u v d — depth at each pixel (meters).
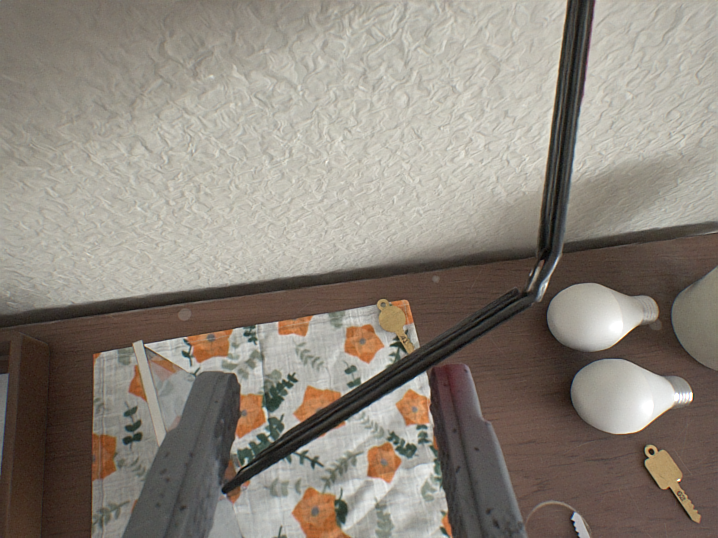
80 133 0.247
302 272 0.468
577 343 0.408
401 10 0.208
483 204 0.393
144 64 0.214
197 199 0.321
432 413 0.140
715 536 0.390
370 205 0.365
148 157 0.273
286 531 0.379
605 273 0.476
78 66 0.209
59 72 0.211
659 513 0.395
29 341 0.397
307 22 0.207
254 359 0.430
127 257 0.382
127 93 0.227
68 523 0.378
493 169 0.344
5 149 0.249
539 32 0.232
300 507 0.386
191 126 0.255
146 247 0.372
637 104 0.299
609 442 0.415
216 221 0.351
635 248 0.488
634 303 0.426
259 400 0.416
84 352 0.429
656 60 0.264
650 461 0.408
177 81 0.225
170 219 0.339
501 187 0.371
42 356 0.412
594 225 0.473
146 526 0.101
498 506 0.102
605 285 0.471
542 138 0.317
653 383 0.386
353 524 0.384
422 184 0.348
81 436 0.402
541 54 0.246
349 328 0.445
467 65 0.245
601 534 0.388
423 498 0.393
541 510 0.393
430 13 0.212
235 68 0.224
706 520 0.395
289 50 0.219
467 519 0.101
